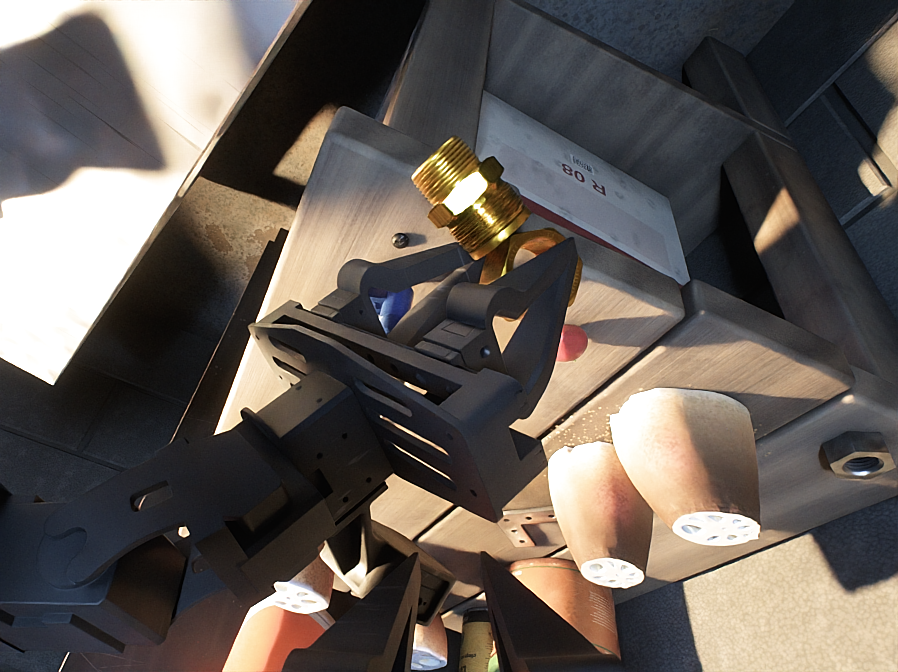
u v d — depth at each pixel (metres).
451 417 0.168
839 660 0.416
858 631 0.411
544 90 0.641
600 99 0.637
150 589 0.198
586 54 0.607
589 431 0.429
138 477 0.192
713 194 0.689
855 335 0.429
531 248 0.269
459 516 0.556
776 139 0.633
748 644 0.483
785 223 0.535
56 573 0.178
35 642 0.202
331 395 0.216
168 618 0.209
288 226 1.182
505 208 0.241
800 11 0.737
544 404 0.417
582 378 0.390
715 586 0.533
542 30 0.599
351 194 0.322
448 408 0.173
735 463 0.350
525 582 0.573
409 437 0.203
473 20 0.519
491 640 0.675
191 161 0.492
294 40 0.917
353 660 0.133
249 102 1.006
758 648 0.473
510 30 0.605
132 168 0.509
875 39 0.610
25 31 0.437
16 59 0.455
